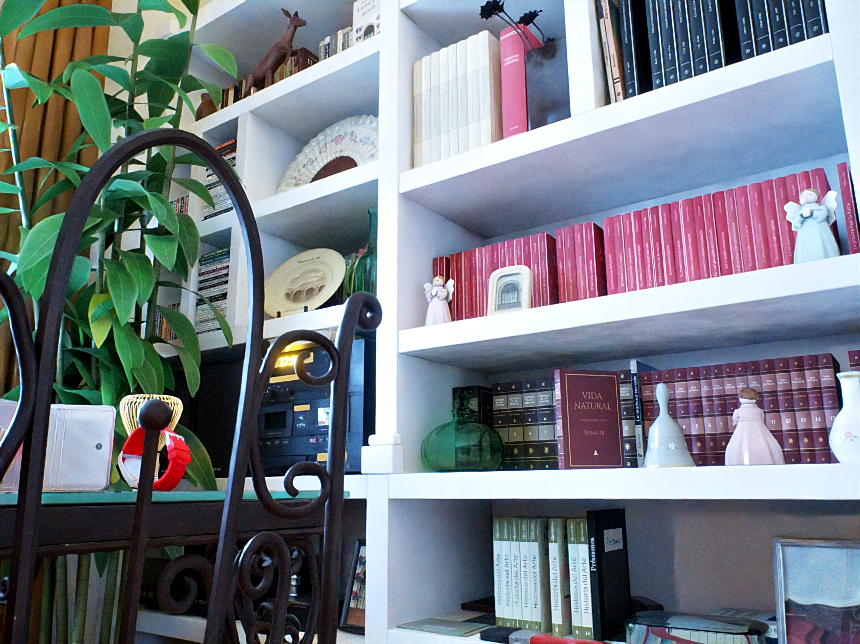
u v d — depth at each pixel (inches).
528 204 61.42
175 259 57.82
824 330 48.95
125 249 79.04
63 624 56.42
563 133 50.59
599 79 51.14
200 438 68.76
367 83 68.77
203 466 58.97
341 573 72.76
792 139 50.27
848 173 43.49
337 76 67.56
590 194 59.42
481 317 51.77
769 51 44.25
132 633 17.90
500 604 49.90
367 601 51.52
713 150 51.82
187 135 20.24
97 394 56.59
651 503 55.84
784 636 38.77
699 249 47.94
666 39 48.53
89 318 56.35
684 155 52.56
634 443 50.93
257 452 21.46
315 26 82.23
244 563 20.86
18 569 15.87
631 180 56.78
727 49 47.13
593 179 56.53
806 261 40.62
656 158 53.01
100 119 58.67
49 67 68.53
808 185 44.62
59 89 59.57
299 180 72.91
